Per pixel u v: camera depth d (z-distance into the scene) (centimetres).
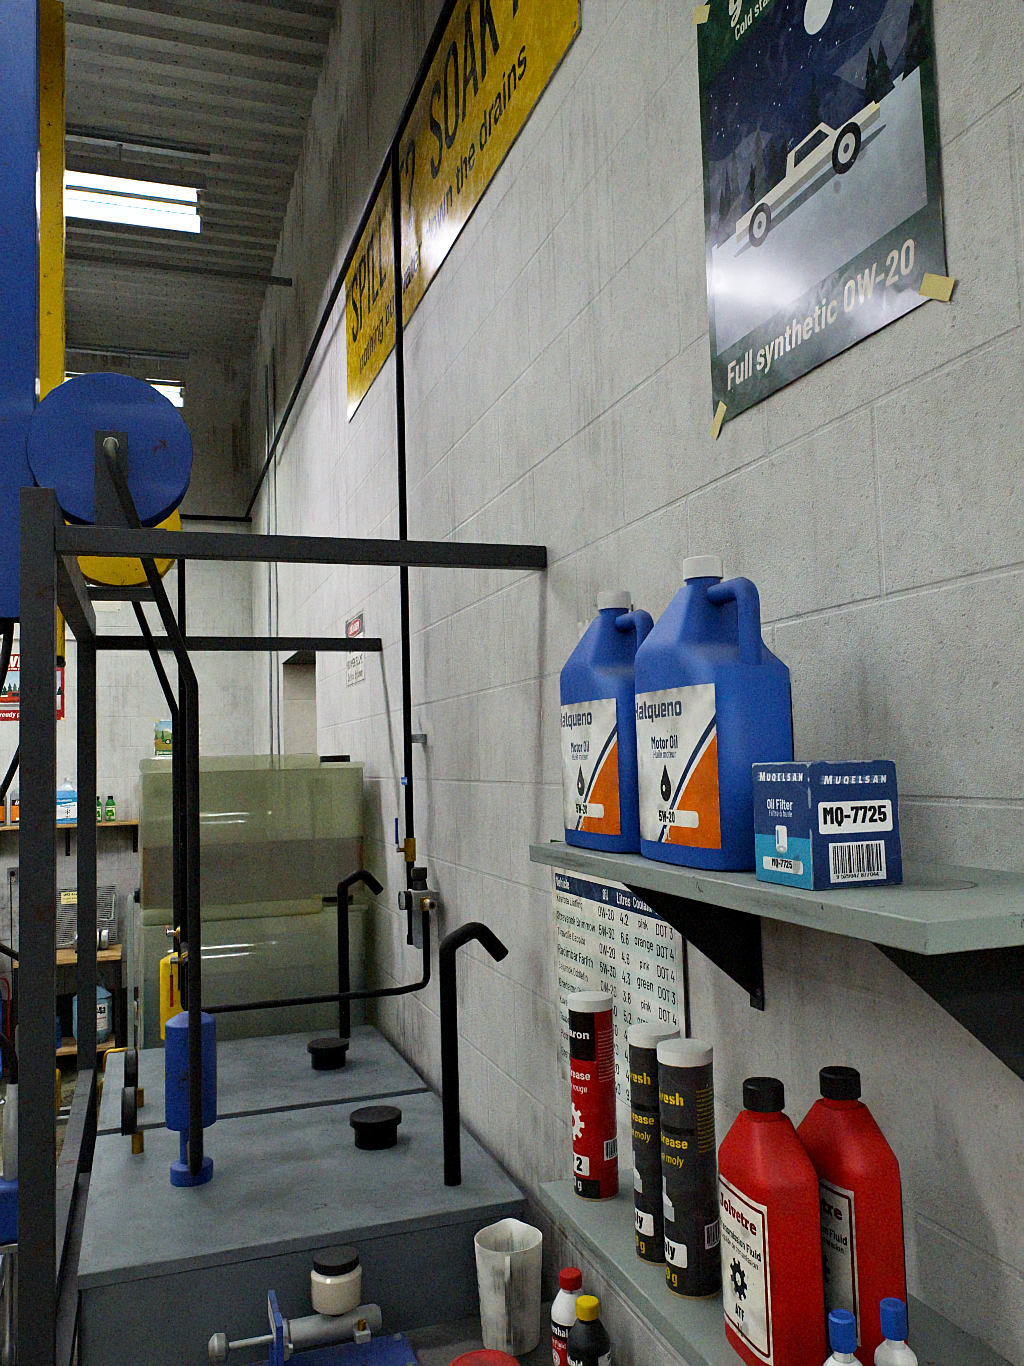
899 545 105.6
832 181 115.1
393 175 294.5
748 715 98.1
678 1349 98.9
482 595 236.3
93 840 305.5
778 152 124.9
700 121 142.3
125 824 684.2
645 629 120.2
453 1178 200.4
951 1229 99.2
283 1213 190.3
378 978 344.5
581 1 181.5
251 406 743.6
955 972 84.5
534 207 203.8
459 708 254.1
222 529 743.0
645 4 158.4
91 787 306.4
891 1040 107.1
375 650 336.8
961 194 97.4
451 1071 201.8
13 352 204.3
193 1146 188.4
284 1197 197.3
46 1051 164.4
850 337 112.3
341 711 407.3
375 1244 185.2
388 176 321.9
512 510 216.8
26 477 203.4
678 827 103.4
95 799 306.5
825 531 117.1
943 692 99.9
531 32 203.0
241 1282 177.6
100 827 703.3
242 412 753.4
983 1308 95.5
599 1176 128.1
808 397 120.0
